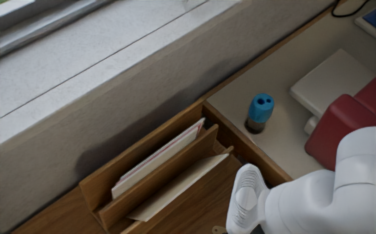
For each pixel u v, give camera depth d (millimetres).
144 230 642
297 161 742
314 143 708
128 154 611
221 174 729
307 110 808
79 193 693
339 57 809
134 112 695
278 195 468
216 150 756
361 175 337
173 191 611
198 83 794
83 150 663
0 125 472
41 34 550
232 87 829
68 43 549
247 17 747
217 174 724
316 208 383
